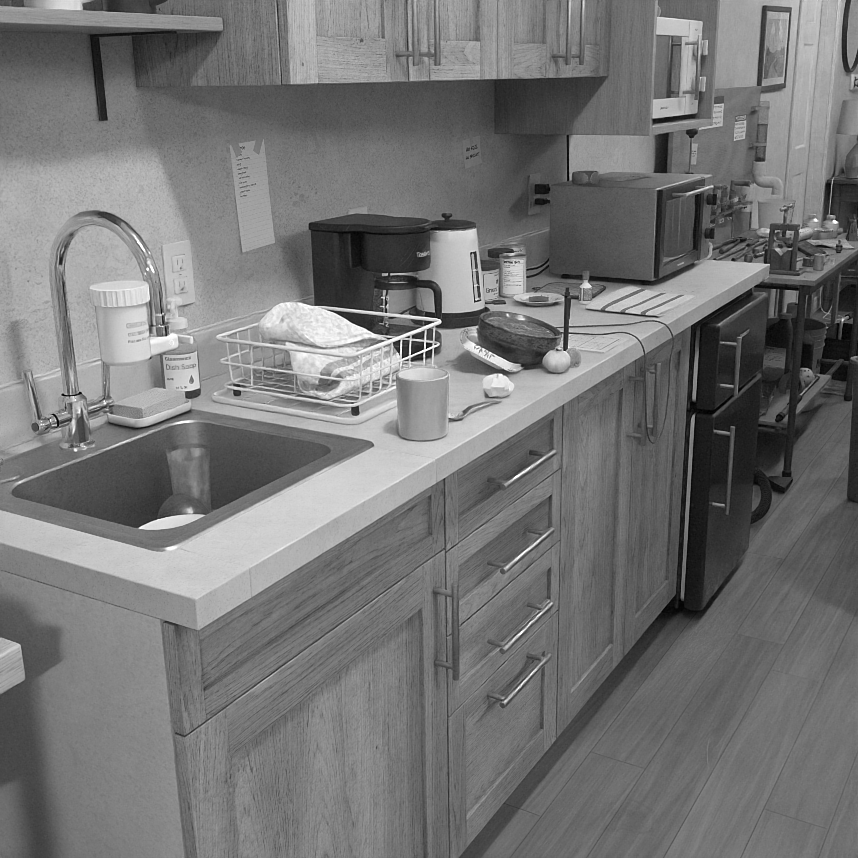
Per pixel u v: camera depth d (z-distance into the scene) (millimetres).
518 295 2679
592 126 2750
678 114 2944
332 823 1574
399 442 1662
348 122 2332
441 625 1763
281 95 2131
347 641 1524
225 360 2073
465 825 1956
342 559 1497
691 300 2635
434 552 1707
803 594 3125
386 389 1841
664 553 2800
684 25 2885
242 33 1670
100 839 1393
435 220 2448
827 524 3601
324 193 2295
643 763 2375
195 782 1279
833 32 6165
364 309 2225
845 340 4982
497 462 1875
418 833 1817
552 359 2007
